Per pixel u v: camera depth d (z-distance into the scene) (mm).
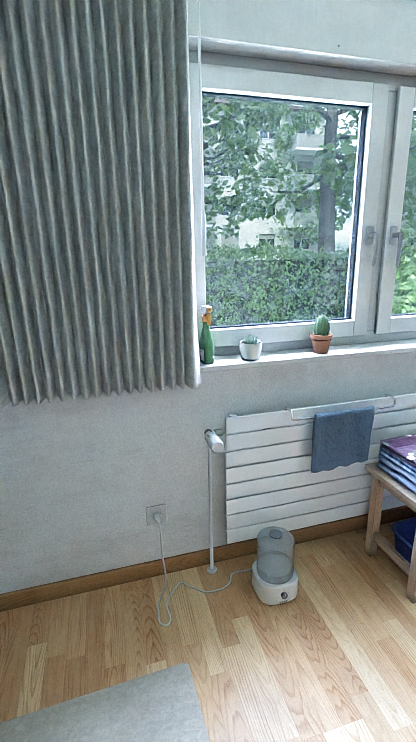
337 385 1727
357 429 1652
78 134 1158
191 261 1307
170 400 1531
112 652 1385
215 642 1414
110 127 1137
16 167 1105
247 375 1594
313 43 1355
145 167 1232
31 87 1084
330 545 1874
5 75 1047
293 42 1337
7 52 1061
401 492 1511
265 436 1601
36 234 1210
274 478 1669
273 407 1667
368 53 1415
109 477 1545
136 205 1250
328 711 1194
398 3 1398
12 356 1297
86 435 1475
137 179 1206
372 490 1729
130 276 1298
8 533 1491
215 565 1766
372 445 1772
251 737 1133
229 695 1243
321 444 1618
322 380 1699
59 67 1076
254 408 1643
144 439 1543
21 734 1146
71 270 1226
